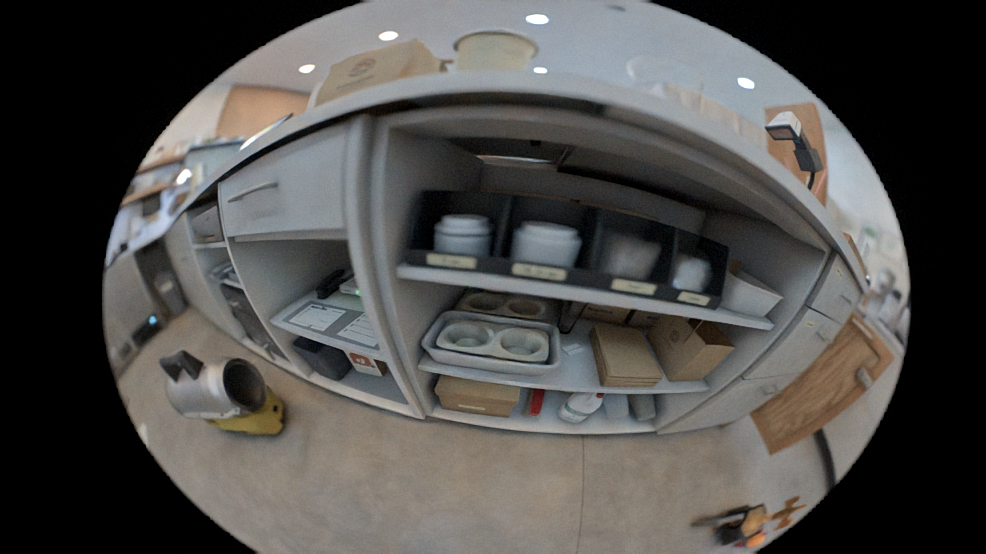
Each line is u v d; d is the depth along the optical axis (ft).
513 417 1.894
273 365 2.113
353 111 0.433
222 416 0.629
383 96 0.306
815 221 0.286
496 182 1.787
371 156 0.545
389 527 0.716
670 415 1.592
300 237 0.778
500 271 0.900
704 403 1.296
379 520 0.766
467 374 1.349
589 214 0.985
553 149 1.244
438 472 1.472
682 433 1.886
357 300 1.809
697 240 1.025
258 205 0.598
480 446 1.836
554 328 1.617
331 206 0.615
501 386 1.726
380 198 0.653
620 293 0.895
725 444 1.518
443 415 1.822
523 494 1.318
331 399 1.981
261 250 1.117
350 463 1.307
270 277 1.285
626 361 1.386
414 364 1.316
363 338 1.376
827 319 0.532
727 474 1.031
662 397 1.847
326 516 0.569
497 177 1.755
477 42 0.195
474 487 1.363
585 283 0.886
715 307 0.856
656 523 0.720
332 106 0.300
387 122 0.457
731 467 1.111
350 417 1.840
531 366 1.242
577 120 0.429
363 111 0.459
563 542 0.716
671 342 1.497
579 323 2.024
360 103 0.313
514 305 2.032
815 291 0.504
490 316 1.671
